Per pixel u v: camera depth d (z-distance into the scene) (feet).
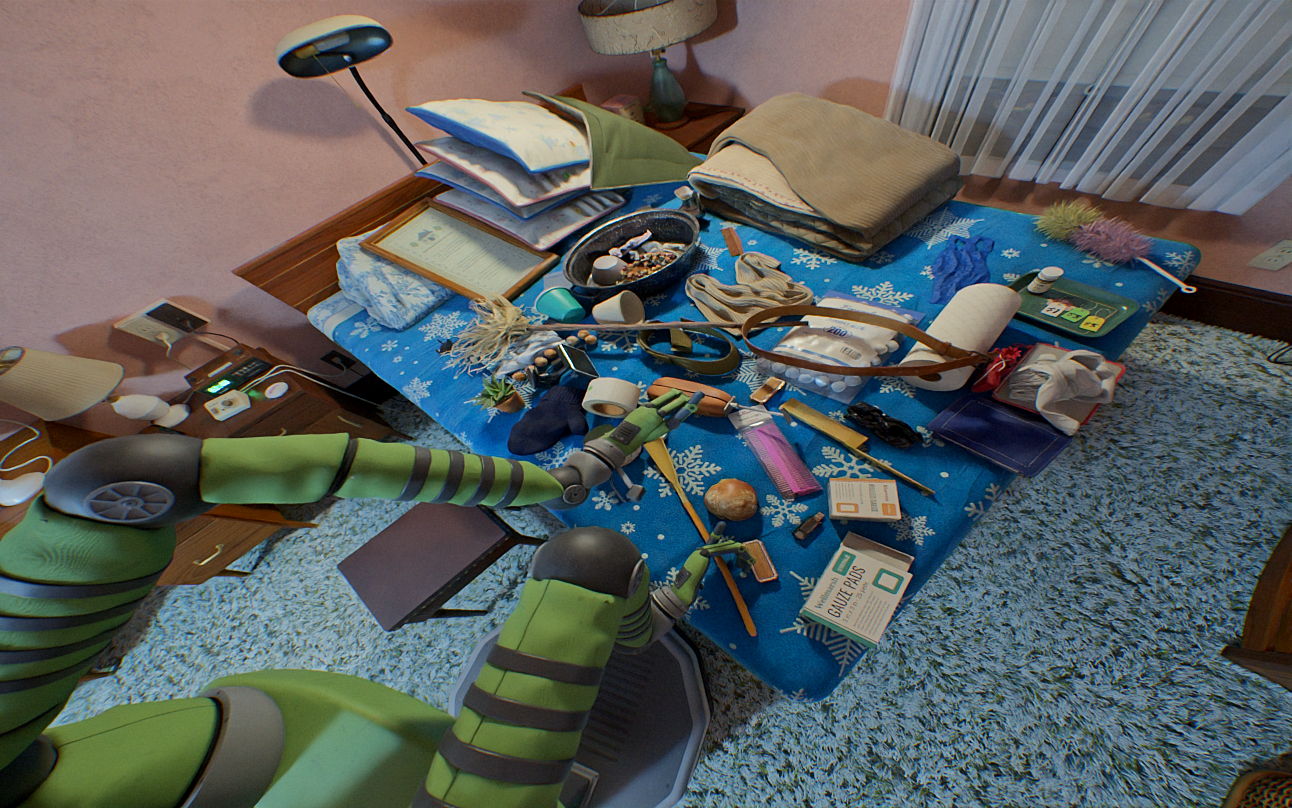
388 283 4.396
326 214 4.793
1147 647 3.555
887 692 3.724
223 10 3.486
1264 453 4.171
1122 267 3.233
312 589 5.282
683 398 2.207
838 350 3.028
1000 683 3.618
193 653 5.123
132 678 5.072
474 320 4.326
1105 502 4.192
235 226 4.363
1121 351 2.976
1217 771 3.117
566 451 3.266
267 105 3.976
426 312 4.491
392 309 4.359
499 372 3.750
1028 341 3.043
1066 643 3.664
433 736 1.597
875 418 2.900
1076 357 2.638
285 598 5.280
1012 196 5.040
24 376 3.578
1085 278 3.240
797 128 3.889
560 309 3.791
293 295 4.838
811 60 5.037
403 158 4.930
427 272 4.364
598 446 2.013
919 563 2.427
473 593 4.861
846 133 3.792
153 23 3.314
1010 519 4.278
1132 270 3.203
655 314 3.888
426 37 4.397
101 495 1.053
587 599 1.213
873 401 3.014
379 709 1.675
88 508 1.046
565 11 5.051
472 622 4.695
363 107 4.423
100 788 1.308
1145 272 3.173
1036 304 3.183
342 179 4.687
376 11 4.049
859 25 4.488
